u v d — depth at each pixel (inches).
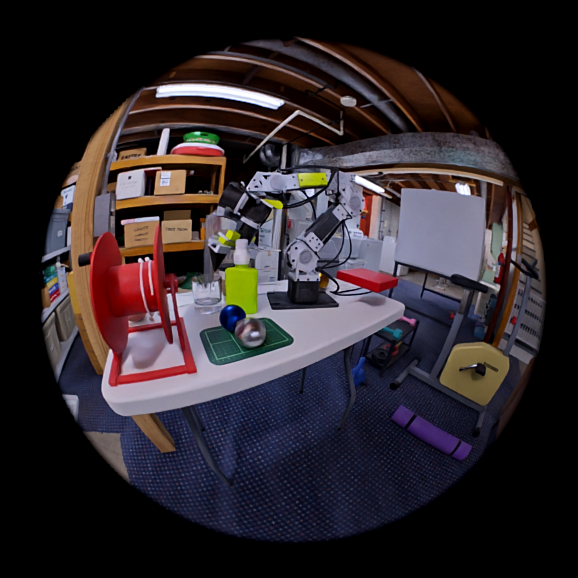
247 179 124.14
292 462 25.39
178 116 46.86
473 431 21.64
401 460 22.90
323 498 17.57
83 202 8.43
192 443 25.51
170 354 11.69
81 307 11.05
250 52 17.53
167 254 109.13
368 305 24.19
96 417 18.30
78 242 9.43
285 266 111.15
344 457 26.20
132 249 59.43
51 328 20.18
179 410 32.41
